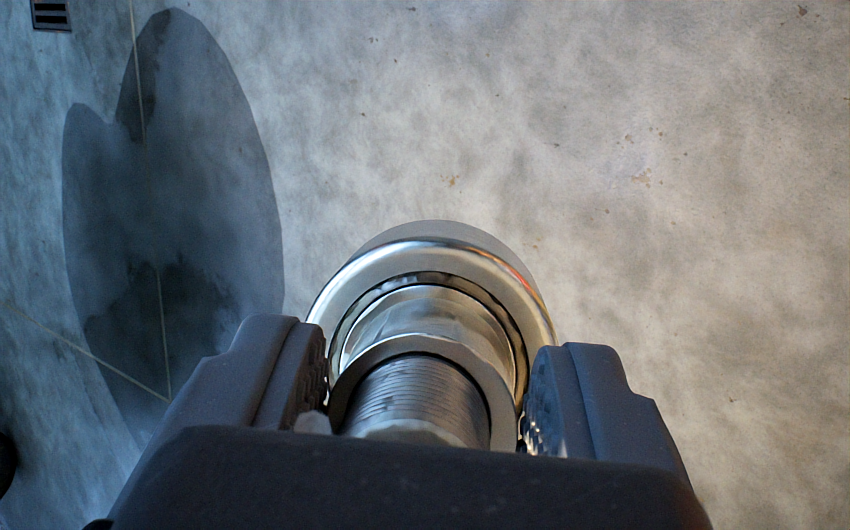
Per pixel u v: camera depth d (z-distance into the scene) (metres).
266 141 2.060
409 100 1.709
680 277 1.364
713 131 1.285
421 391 0.107
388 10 1.707
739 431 1.338
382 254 0.151
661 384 1.421
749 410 1.321
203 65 2.190
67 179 2.859
